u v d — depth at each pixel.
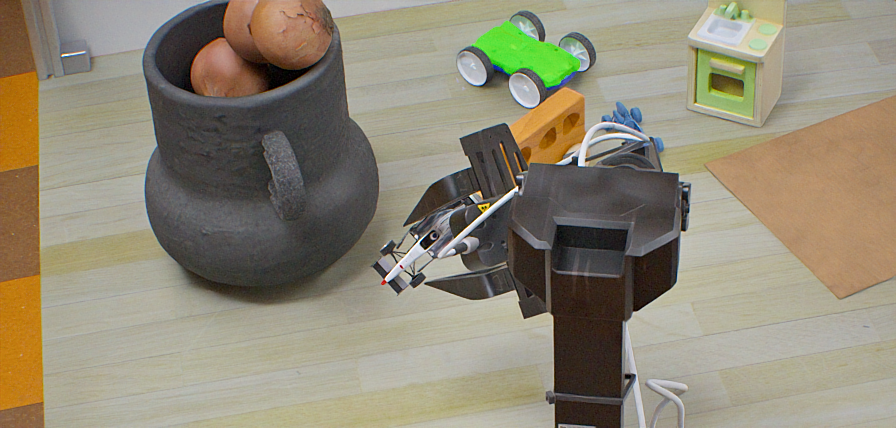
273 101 1.557
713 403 1.581
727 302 1.675
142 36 2.008
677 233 1.018
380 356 1.638
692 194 1.792
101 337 1.670
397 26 2.029
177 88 1.570
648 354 1.629
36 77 3.365
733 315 1.662
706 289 1.689
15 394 2.739
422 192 1.808
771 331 1.645
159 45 1.626
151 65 1.598
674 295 1.685
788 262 1.714
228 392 1.611
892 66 1.945
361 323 1.671
